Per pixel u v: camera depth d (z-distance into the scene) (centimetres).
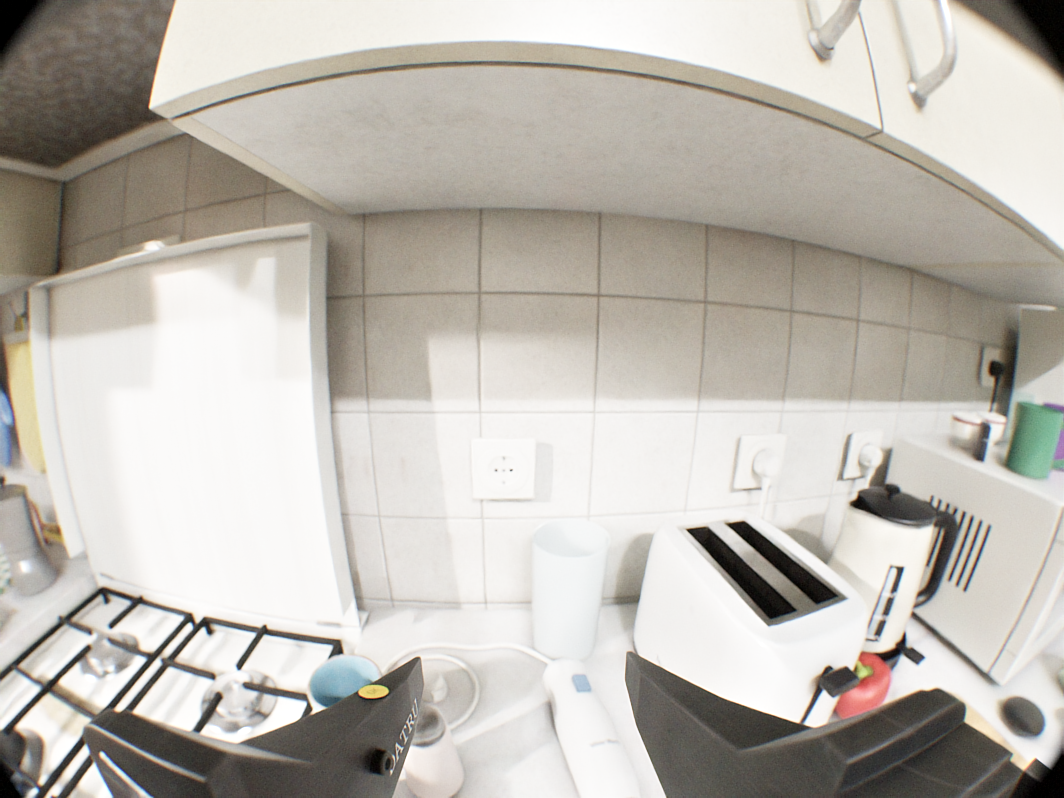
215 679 37.5
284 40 13.4
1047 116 14.4
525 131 24.3
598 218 47.6
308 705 37.5
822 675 24.6
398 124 22.2
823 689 22.9
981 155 15.9
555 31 14.4
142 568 47.6
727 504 57.2
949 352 54.6
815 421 55.3
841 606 27.6
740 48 14.7
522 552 56.8
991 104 14.8
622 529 56.9
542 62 16.1
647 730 8.1
